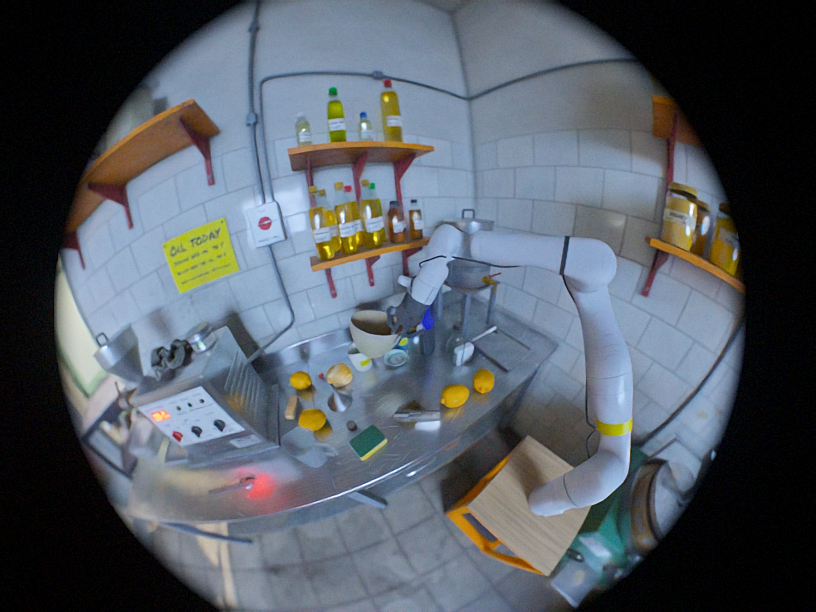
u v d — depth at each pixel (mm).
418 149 502
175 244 381
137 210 232
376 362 787
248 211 451
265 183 485
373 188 613
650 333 326
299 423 494
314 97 399
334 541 613
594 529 170
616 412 171
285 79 310
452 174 795
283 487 348
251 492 312
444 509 778
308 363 806
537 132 459
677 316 222
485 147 704
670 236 146
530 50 222
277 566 387
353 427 517
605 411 189
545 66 239
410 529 692
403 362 742
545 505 256
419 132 631
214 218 439
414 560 522
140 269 315
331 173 579
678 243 130
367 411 585
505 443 1081
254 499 296
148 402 211
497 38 261
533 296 805
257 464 393
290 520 591
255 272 598
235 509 251
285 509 294
